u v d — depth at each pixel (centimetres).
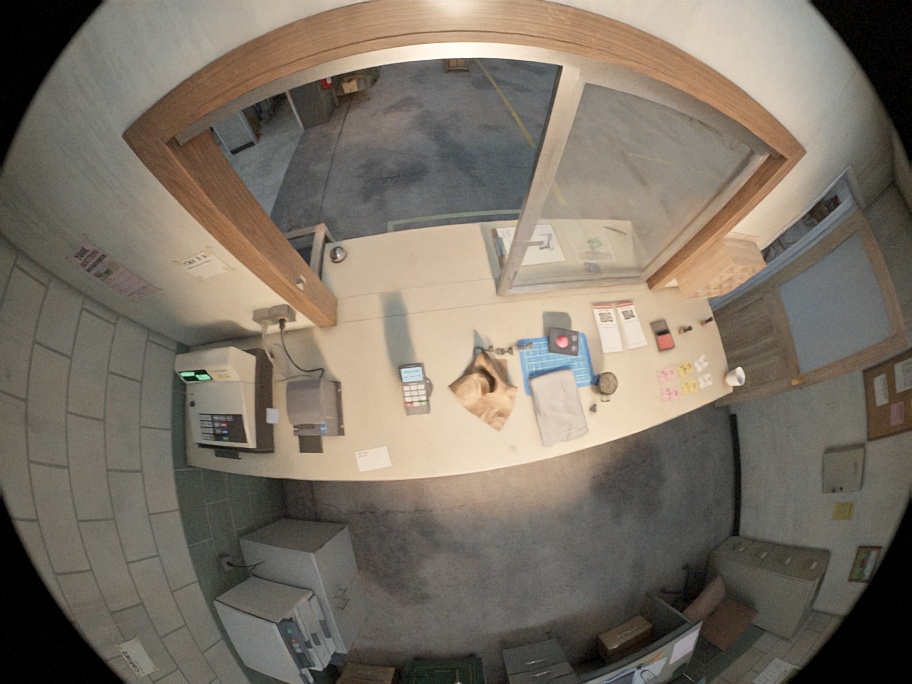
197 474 88.9
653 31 16.5
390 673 98.9
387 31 19.8
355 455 91.6
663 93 28.5
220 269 58.3
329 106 309.4
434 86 344.1
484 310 110.2
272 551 98.7
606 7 15.3
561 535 154.7
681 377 100.2
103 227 25.0
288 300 80.8
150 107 13.3
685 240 79.1
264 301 80.6
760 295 127.1
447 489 168.1
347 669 95.5
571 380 99.0
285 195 257.5
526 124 300.2
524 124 300.0
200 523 76.8
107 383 47.1
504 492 167.1
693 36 14.0
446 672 92.9
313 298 87.9
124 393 55.9
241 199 46.9
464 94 331.2
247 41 14.5
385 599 136.3
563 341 99.9
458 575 145.6
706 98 24.0
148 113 13.8
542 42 22.4
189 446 87.1
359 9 15.8
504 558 150.1
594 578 139.3
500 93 335.4
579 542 151.8
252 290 72.7
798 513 64.2
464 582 143.5
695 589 117.2
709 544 134.6
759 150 32.3
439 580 144.0
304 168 272.8
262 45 15.7
